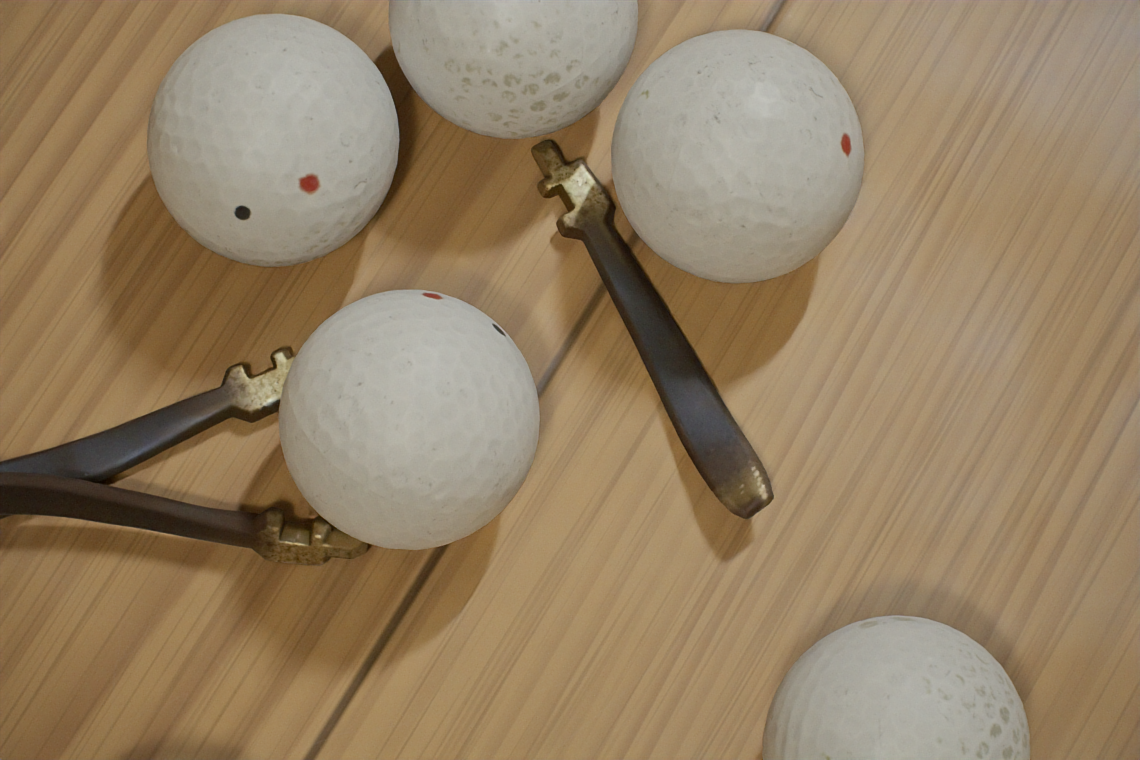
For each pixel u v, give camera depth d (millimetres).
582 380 582
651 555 572
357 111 559
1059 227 590
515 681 565
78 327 586
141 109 599
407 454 537
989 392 581
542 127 575
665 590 570
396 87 600
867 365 582
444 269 589
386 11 605
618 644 567
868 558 571
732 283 588
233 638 568
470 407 539
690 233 558
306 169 555
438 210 592
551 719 563
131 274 589
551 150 590
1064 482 575
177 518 565
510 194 593
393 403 537
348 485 541
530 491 576
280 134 553
